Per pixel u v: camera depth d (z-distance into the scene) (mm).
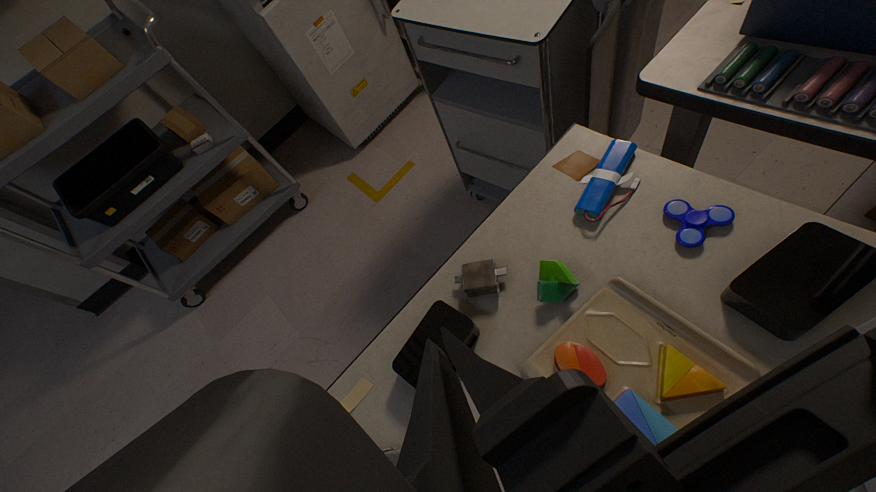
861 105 559
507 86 1223
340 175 2174
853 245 475
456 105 1271
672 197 596
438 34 1066
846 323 475
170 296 1887
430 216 1854
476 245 660
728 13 713
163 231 1958
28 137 1408
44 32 1494
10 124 1370
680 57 704
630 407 466
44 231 1902
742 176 1497
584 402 89
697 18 729
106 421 1888
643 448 78
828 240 484
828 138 582
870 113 559
